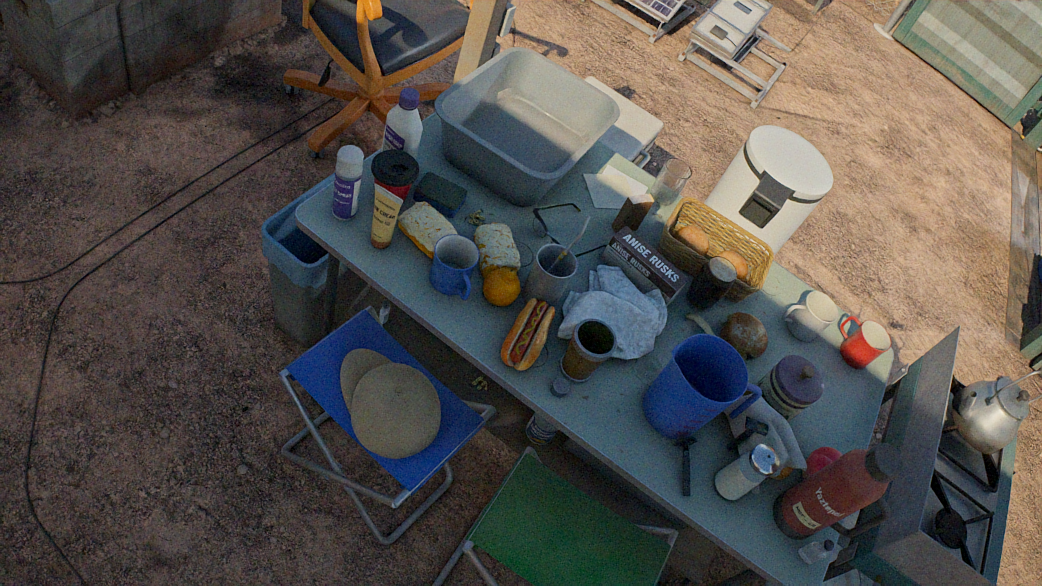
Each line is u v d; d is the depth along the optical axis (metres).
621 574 1.313
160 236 1.964
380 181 1.269
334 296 1.475
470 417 1.436
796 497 1.106
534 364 1.223
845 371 1.417
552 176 1.332
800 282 1.549
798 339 1.436
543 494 1.379
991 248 3.206
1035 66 3.940
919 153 3.559
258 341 1.855
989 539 1.239
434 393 1.374
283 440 1.707
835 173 3.155
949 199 3.360
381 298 1.743
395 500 1.286
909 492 1.195
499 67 1.543
